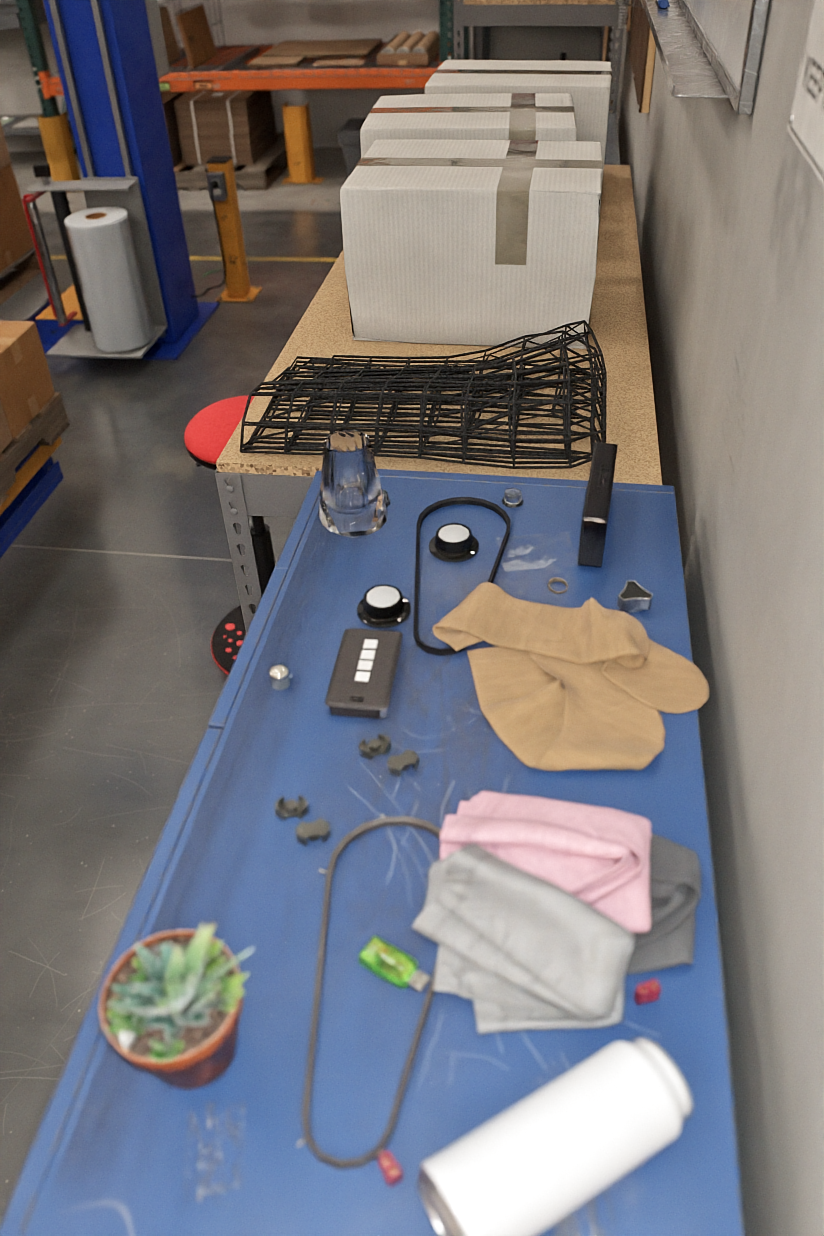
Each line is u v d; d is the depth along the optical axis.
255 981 0.674
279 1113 0.602
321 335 1.581
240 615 2.611
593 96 1.912
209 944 0.606
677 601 0.981
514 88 1.929
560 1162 0.517
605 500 1.010
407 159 1.503
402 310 1.508
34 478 3.116
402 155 1.523
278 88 5.366
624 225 1.964
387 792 0.802
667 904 0.680
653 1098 0.541
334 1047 0.635
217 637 2.539
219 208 4.138
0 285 4.421
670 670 0.900
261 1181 0.571
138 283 3.639
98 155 3.535
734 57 1.048
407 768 0.819
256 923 0.710
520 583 1.012
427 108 1.782
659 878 0.697
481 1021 0.639
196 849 0.764
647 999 0.644
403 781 0.811
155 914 0.718
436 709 0.875
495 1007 0.648
